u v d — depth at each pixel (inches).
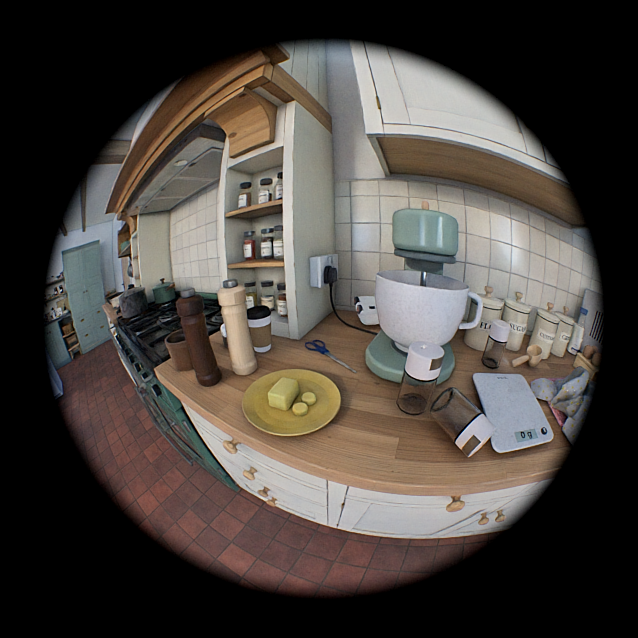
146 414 44.33
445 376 13.52
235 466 20.17
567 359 10.96
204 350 13.57
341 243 28.18
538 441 4.85
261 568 11.48
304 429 10.47
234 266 22.63
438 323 12.23
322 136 19.46
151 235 38.23
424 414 11.39
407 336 13.71
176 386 13.64
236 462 18.86
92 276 69.71
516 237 16.76
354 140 21.50
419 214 10.69
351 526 17.17
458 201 19.40
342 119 20.23
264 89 8.99
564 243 11.26
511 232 16.96
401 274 18.61
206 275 41.68
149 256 39.54
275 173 21.71
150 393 24.17
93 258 67.03
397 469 7.89
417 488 6.63
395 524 13.53
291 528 22.50
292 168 15.85
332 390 13.83
